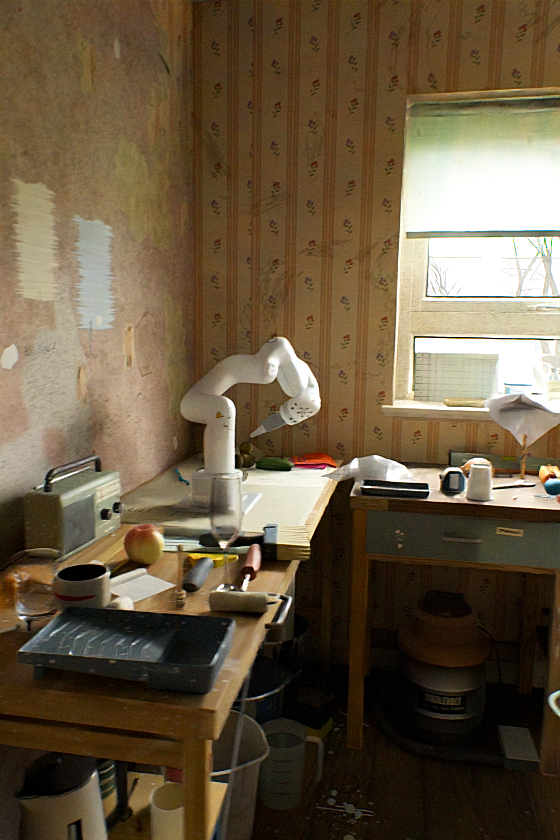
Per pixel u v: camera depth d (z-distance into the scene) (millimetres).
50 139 1504
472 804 1862
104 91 1749
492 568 1935
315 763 2017
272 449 2542
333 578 2567
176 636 1039
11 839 1480
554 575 1921
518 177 2327
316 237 2404
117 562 1385
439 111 2316
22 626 1094
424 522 1948
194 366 2554
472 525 1923
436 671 2077
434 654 2069
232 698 957
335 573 2563
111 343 1847
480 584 2466
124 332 1924
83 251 1670
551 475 2075
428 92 2271
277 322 2472
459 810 1838
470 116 2332
